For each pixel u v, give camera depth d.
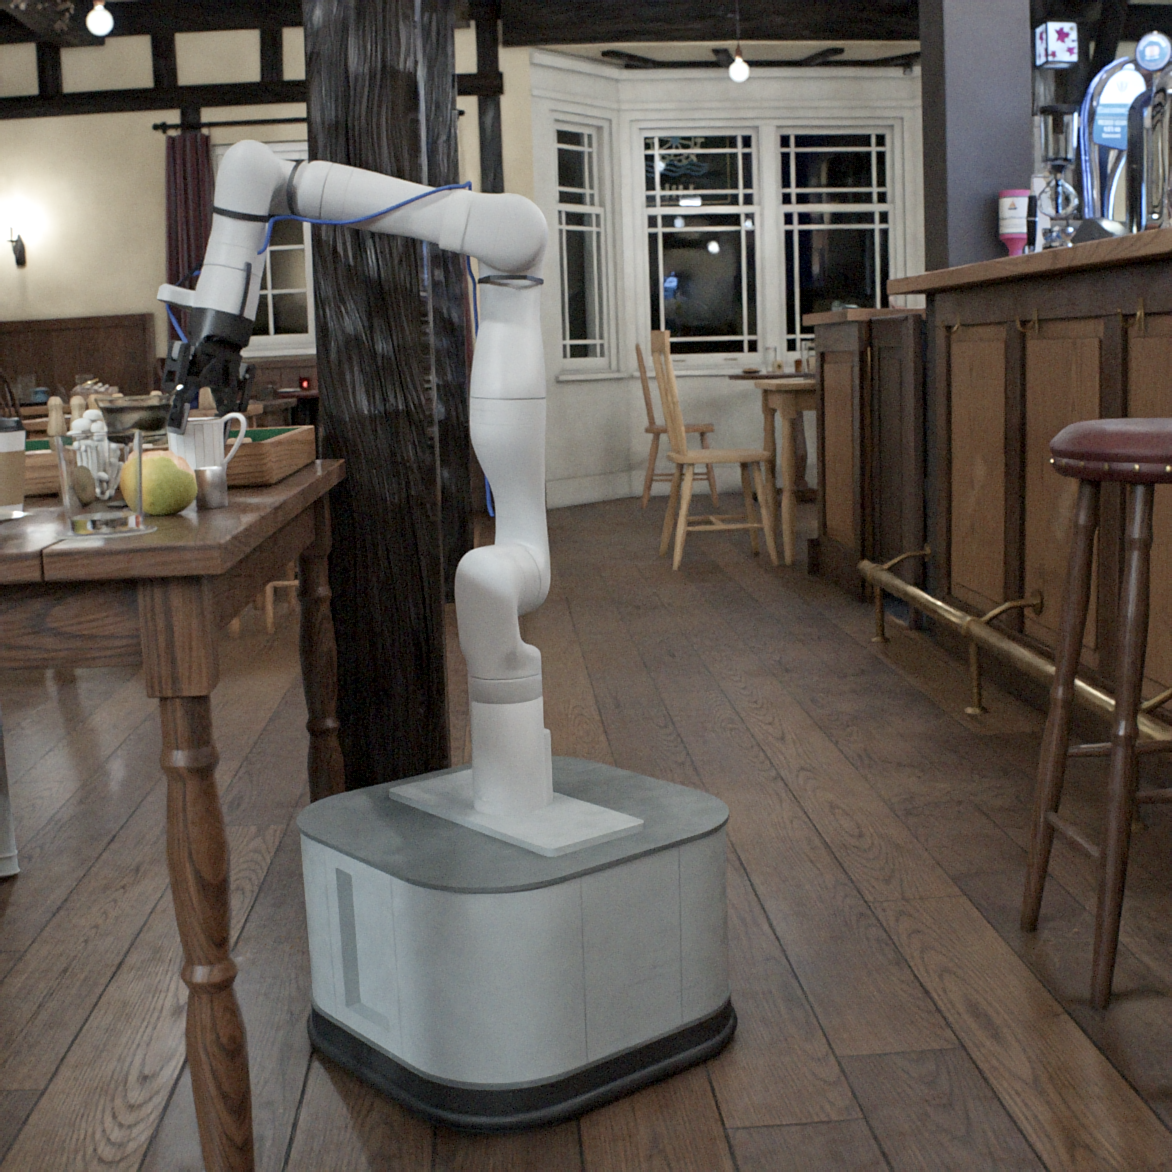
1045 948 2.152
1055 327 3.389
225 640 4.887
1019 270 3.329
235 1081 1.408
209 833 1.366
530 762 1.865
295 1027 1.986
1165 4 8.356
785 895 2.421
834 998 2.021
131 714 3.864
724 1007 1.883
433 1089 1.708
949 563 4.306
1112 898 1.916
